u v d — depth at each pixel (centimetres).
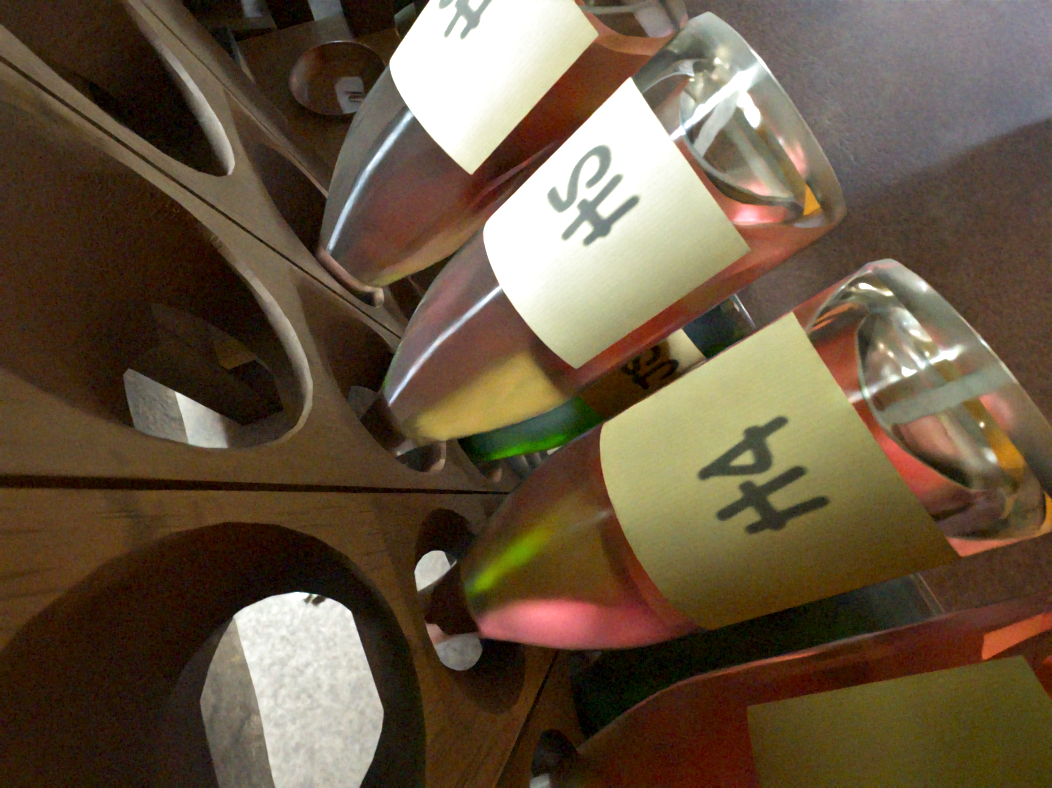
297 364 18.9
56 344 12.3
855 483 12.7
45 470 8.0
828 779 13.7
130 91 20.6
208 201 17.0
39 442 8.1
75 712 7.9
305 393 18.4
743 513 14.2
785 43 111.2
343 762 66.6
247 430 80.4
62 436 8.5
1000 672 12.6
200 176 17.3
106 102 22.4
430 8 21.0
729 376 15.5
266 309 18.4
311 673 69.8
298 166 28.7
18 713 6.7
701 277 17.0
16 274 11.4
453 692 16.5
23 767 6.8
